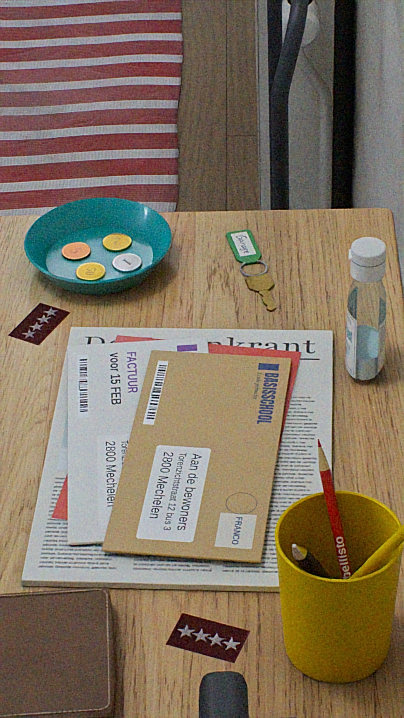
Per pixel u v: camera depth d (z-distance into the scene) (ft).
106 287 4.748
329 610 3.564
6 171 10.323
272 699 3.697
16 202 10.069
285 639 3.757
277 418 4.325
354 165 7.975
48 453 4.284
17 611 3.834
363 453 4.277
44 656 3.732
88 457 4.249
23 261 4.936
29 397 4.480
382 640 3.690
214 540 4.007
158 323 4.699
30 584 3.966
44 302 4.787
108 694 3.643
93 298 4.793
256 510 4.078
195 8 11.823
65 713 3.613
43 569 3.983
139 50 11.355
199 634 3.840
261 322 4.688
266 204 8.094
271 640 3.823
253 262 4.888
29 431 4.379
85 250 4.928
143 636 3.844
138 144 10.484
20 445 4.340
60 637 3.771
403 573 3.965
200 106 10.847
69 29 11.623
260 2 7.450
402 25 5.344
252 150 10.442
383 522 3.683
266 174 7.991
